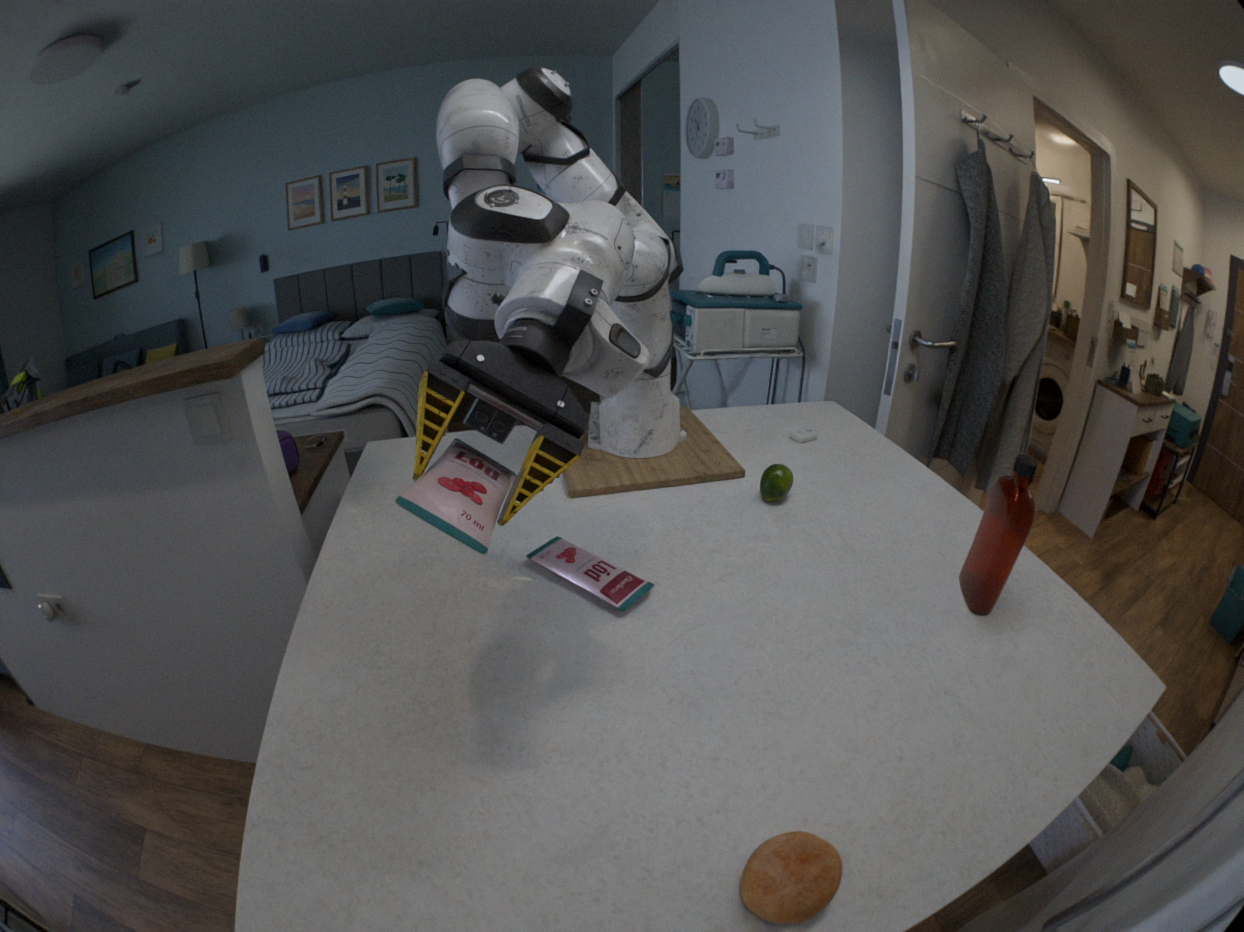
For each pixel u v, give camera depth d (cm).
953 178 102.2
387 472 90.9
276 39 171.6
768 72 136.4
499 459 95.3
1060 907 22.0
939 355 126.6
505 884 29.7
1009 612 53.2
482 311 49.4
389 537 72.8
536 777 39.8
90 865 43.9
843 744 41.0
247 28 142.5
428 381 36.2
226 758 103.3
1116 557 171.9
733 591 62.8
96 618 74.2
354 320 376.1
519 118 64.3
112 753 85.9
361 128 310.2
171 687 87.7
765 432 105.3
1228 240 134.0
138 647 80.5
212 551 75.3
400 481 87.9
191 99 201.2
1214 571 134.8
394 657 52.0
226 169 289.4
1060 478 205.0
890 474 88.6
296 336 326.4
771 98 140.0
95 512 64.8
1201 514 187.2
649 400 88.7
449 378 35.8
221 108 247.8
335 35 196.7
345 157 318.1
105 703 86.3
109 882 43.7
